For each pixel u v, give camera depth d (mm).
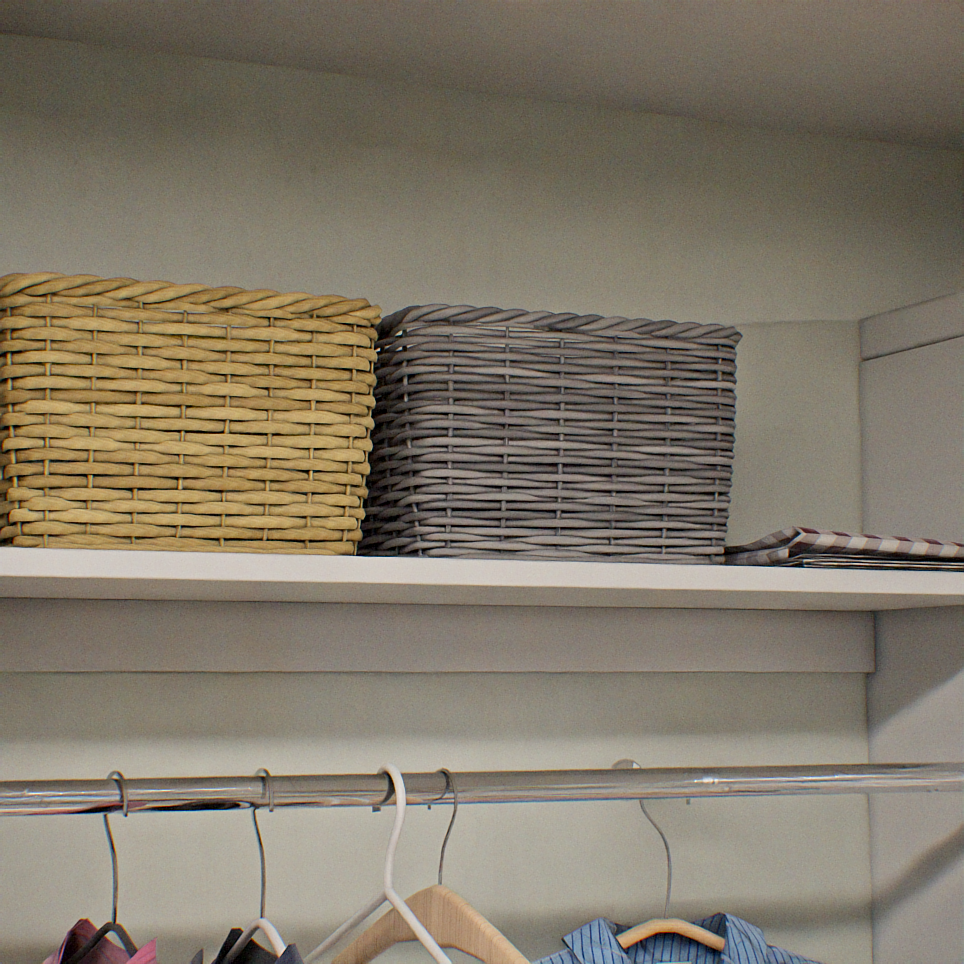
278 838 1872
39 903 1781
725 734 2069
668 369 1750
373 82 1978
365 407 1649
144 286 1566
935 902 2025
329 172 1951
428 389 1674
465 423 1673
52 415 1542
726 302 2115
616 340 1733
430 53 1903
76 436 1546
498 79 1984
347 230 1953
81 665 1794
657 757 2036
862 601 1925
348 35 1851
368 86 1976
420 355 1677
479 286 2004
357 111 1969
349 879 1896
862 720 2136
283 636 1870
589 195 2062
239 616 1855
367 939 1738
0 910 1767
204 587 1638
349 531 1644
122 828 1816
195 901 1836
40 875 1783
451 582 1624
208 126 1907
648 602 1922
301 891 1876
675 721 2047
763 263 2138
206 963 1835
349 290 1949
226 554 1552
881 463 2130
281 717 1884
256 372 1608
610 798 1701
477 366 1683
